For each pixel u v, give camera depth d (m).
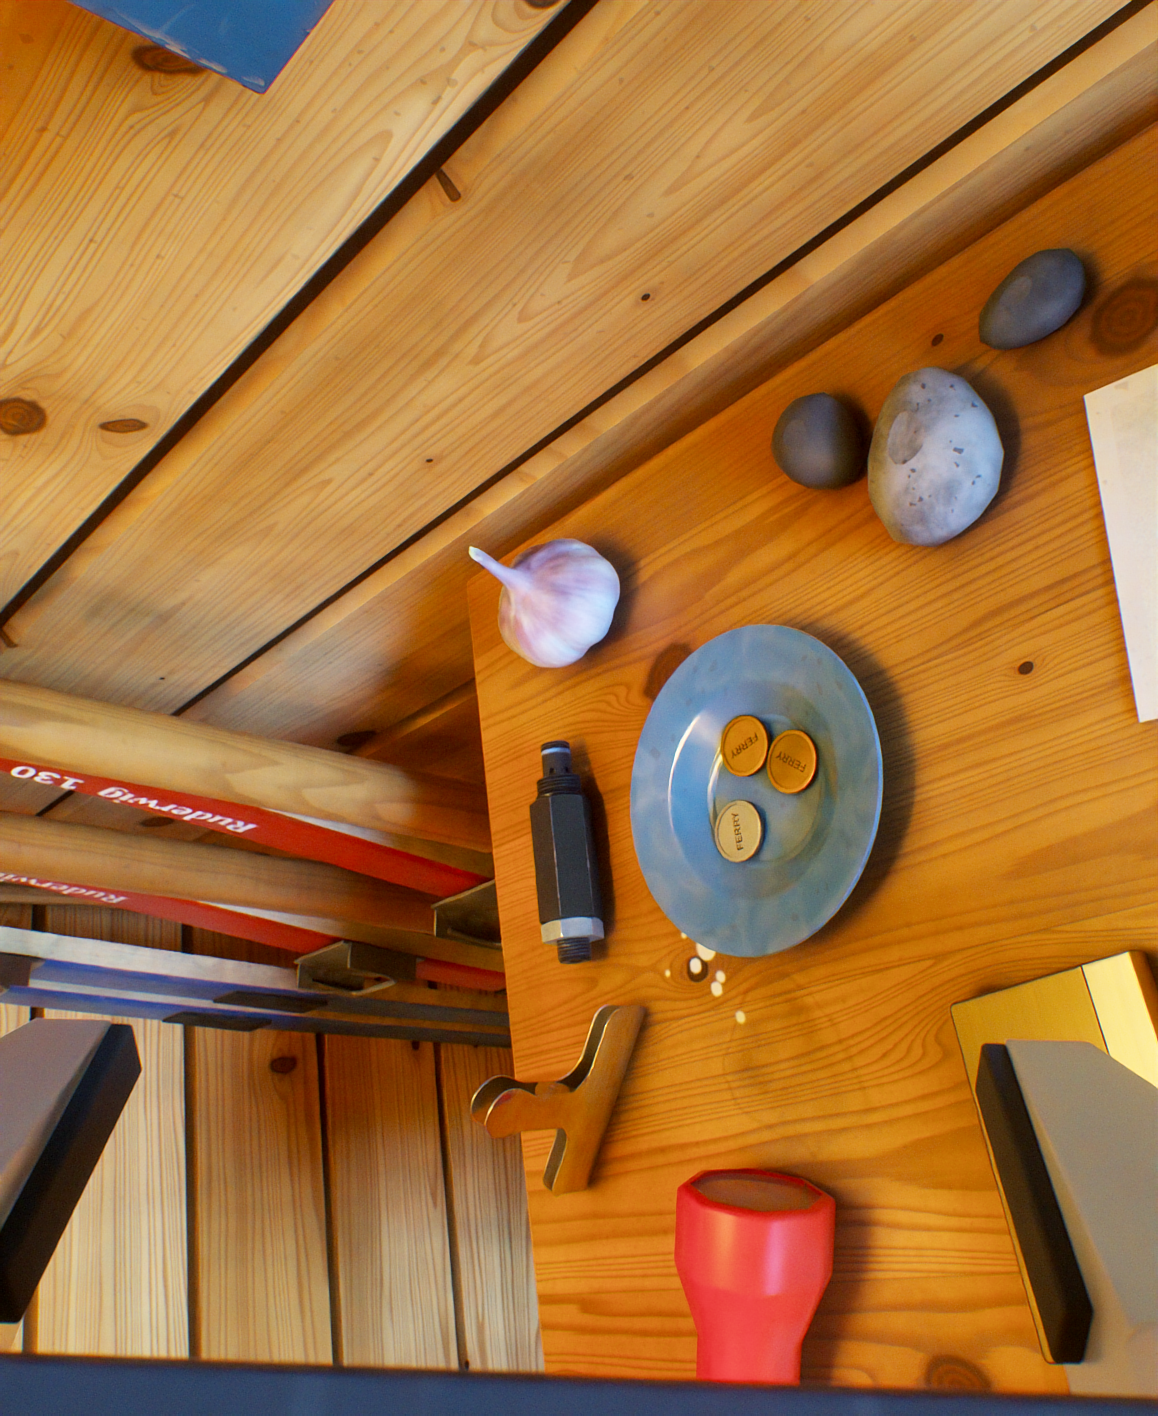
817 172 0.445
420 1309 1.284
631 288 0.491
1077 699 0.406
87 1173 0.104
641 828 0.518
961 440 0.426
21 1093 0.103
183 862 0.837
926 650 0.450
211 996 1.043
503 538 0.662
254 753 0.683
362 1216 1.277
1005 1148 0.100
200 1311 1.148
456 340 0.508
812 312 0.516
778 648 0.479
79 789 0.749
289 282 0.464
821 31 0.390
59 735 0.620
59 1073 0.106
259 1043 1.267
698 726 0.509
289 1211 1.230
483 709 0.635
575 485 0.621
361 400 0.538
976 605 0.438
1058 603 0.415
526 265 0.472
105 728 0.634
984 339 0.437
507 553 0.678
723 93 0.408
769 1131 0.470
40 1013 1.148
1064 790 0.405
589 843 0.551
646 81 0.400
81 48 0.364
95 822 1.018
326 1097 1.299
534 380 0.539
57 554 0.658
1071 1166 0.093
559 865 0.542
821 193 0.455
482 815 0.770
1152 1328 0.077
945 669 0.443
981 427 0.426
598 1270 0.524
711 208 0.456
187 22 0.250
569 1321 0.532
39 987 1.016
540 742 0.599
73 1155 0.101
